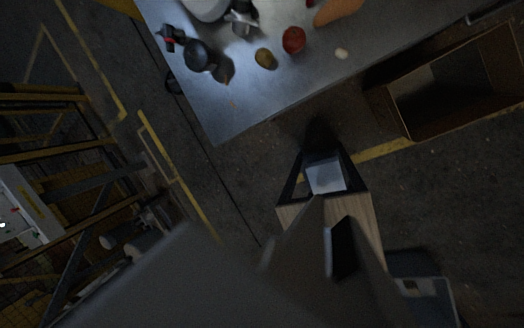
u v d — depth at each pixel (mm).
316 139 1283
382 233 1360
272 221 1677
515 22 779
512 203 1017
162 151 1844
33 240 1144
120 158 2140
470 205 1096
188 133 1647
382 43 383
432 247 1268
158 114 1691
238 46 486
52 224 1154
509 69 560
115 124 1955
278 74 478
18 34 2008
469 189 1069
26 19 1871
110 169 2109
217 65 509
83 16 1591
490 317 1301
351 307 53
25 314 1288
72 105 1977
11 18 1953
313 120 1244
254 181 1586
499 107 583
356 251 67
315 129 1261
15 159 1324
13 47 2131
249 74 503
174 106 1595
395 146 1128
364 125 1148
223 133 598
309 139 1299
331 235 90
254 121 547
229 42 490
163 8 517
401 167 1158
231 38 484
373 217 526
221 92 550
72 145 1675
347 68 421
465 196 1089
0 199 1069
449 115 719
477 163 1011
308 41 428
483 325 1343
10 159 1302
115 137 2034
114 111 1888
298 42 392
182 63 559
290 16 422
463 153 1019
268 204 1623
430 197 1160
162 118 1691
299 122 1281
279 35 444
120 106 1829
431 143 1057
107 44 1609
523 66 517
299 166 1069
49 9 1704
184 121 1615
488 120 930
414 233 1277
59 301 1364
